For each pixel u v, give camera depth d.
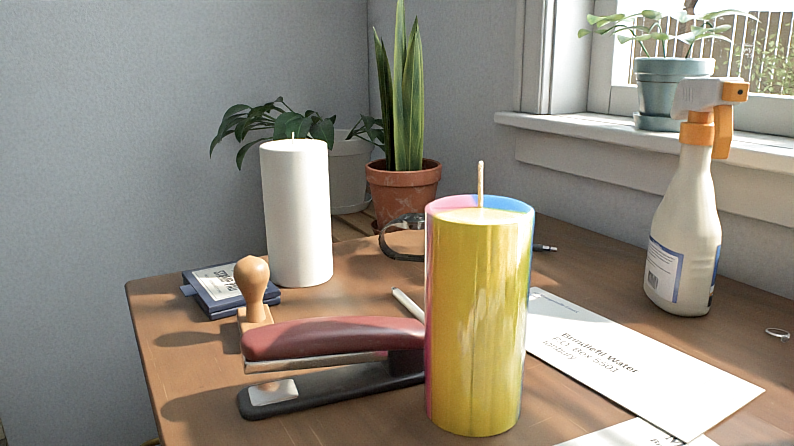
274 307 0.568
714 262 0.513
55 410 1.203
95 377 1.228
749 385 0.416
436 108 1.131
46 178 1.085
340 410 0.403
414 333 0.424
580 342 0.487
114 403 1.263
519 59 0.867
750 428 0.372
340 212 1.135
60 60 1.046
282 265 0.608
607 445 0.360
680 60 0.637
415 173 0.919
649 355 0.463
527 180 0.927
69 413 1.219
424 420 0.391
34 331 1.143
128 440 1.301
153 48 1.120
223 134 1.061
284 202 0.585
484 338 0.350
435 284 0.356
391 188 0.933
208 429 0.383
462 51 1.026
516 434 0.374
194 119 1.194
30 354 1.150
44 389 1.181
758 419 0.381
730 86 0.448
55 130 1.072
